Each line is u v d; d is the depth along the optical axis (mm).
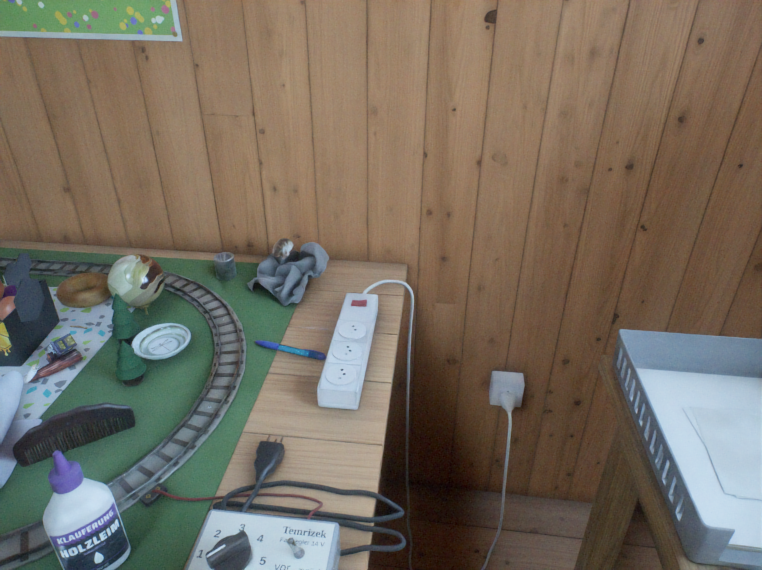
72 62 1121
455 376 1397
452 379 1403
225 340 1001
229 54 1074
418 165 1135
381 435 815
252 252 1290
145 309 1074
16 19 1091
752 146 1039
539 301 1259
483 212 1169
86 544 601
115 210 1280
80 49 1106
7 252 1296
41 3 1070
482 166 1120
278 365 951
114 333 983
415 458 1561
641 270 1190
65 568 607
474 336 1329
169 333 1008
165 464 765
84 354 972
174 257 1278
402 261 1252
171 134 1170
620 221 1142
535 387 1383
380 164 1144
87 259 1267
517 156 1101
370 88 1071
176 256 1282
